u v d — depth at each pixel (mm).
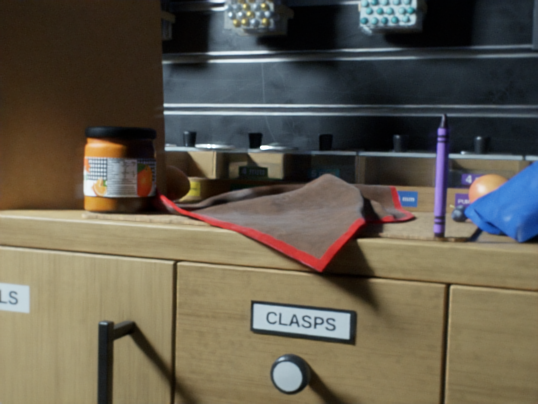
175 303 614
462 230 610
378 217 662
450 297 531
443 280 536
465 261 530
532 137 927
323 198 688
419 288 538
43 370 660
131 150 664
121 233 628
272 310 578
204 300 600
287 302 575
